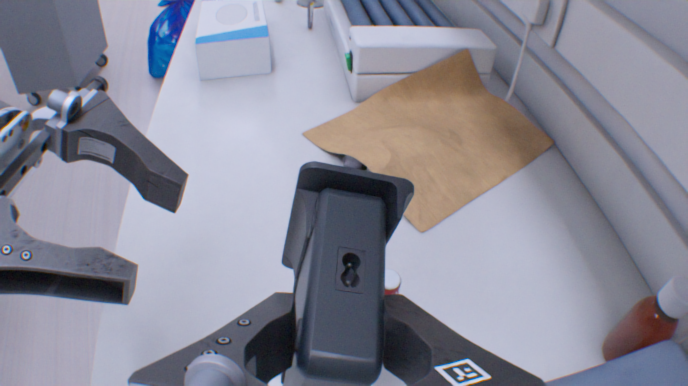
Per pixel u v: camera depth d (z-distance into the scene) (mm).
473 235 480
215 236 460
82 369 1161
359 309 174
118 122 226
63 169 1821
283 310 167
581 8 466
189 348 131
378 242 195
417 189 510
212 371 102
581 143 549
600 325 395
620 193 477
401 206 201
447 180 524
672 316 292
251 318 158
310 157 562
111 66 2547
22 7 1746
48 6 1777
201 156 553
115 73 2478
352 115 632
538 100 646
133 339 364
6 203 162
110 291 186
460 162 546
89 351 1210
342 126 612
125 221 466
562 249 469
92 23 2238
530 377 116
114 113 228
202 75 685
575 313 407
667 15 378
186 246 447
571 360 368
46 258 157
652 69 368
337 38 764
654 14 397
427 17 727
